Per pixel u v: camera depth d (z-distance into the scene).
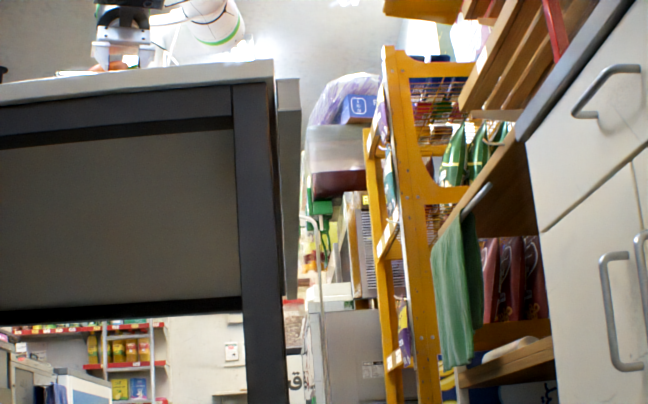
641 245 0.695
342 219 2.715
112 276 1.797
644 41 0.703
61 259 1.601
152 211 1.331
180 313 2.133
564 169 0.958
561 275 0.997
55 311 2.121
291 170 1.123
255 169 0.856
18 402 3.225
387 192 1.880
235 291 2.086
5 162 1.039
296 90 0.923
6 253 1.515
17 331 6.089
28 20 4.221
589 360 0.914
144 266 1.725
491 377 1.452
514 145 1.223
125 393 6.134
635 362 0.766
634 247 0.699
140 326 6.150
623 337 0.813
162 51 1.784
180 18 1.640
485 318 1.880
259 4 4.363
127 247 1.552
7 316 2.112
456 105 2.153
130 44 1.294
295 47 4.920
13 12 4.110
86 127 0.861
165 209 1.327
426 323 1.815
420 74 1.950
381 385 2.433
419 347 1.802
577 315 0.948
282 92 0.921
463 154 1.967
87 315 2.122
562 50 1.111
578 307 0.943
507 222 1.699
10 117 0.861
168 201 1.285
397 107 1.926
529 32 1.512
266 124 0.868
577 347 0.953
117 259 1.642
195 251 1.629
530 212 1.630
